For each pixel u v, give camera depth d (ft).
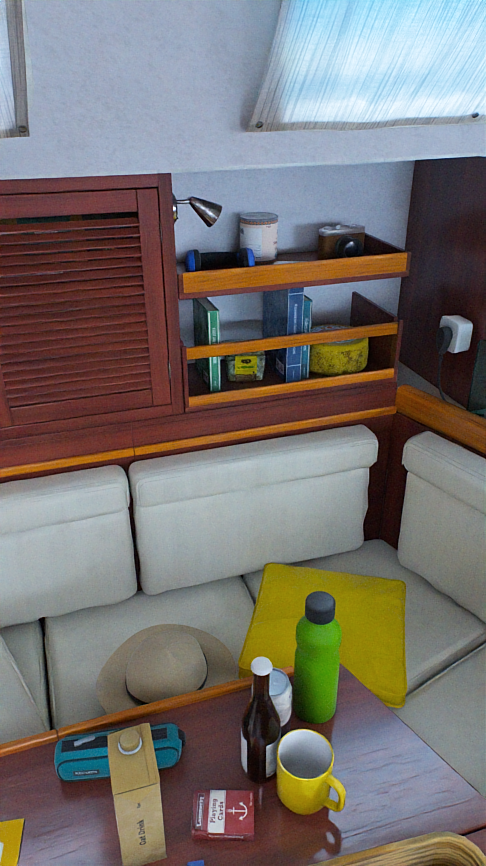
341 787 3.201
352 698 3.946
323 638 3.512
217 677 5.183
